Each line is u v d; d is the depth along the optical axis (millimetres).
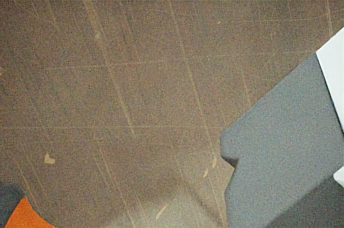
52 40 323
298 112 56
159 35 347
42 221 65
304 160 51
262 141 57
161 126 374
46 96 335
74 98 342
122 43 340
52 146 350
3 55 316
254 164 56
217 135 395
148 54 349
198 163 399
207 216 422
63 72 333
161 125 374
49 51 325
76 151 358
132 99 358
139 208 395
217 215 425
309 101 56
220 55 370
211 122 389
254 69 384
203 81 373
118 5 329
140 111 364
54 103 339
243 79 384
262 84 392
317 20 388
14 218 62
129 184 383
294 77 60
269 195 52
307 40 391
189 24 352
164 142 380
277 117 57
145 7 336
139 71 352
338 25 396
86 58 335
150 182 389
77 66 335
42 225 64
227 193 56
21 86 327
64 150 354
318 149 51
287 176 51
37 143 345
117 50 341
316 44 396
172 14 345
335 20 394
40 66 326
